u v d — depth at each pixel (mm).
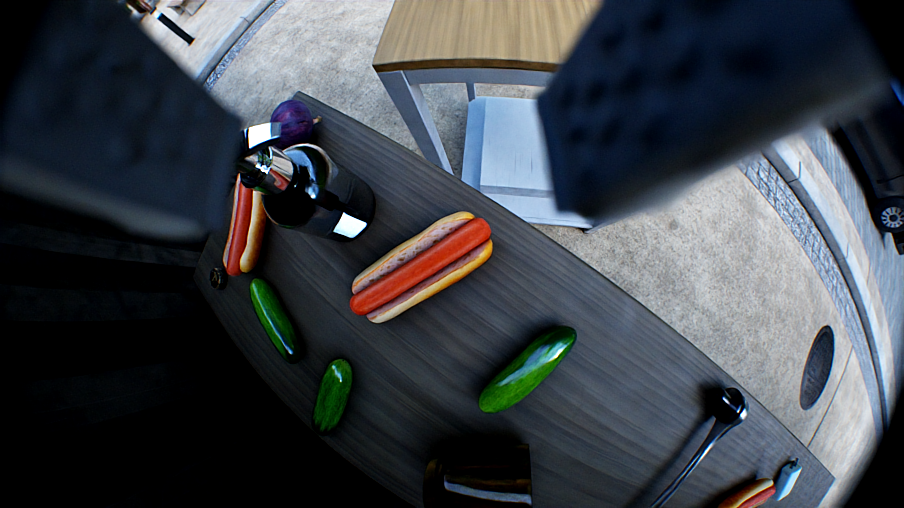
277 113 228
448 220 205
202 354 222
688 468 148
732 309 934
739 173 1010
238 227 238
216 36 1989
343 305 245
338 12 1589
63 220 115
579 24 234
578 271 219
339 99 1419
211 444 142
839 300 660
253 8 1719
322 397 205
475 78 281
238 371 233
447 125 1287
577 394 203
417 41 258
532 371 185
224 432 164
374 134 265
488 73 269
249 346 256
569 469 191
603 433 192
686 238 1037
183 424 134
